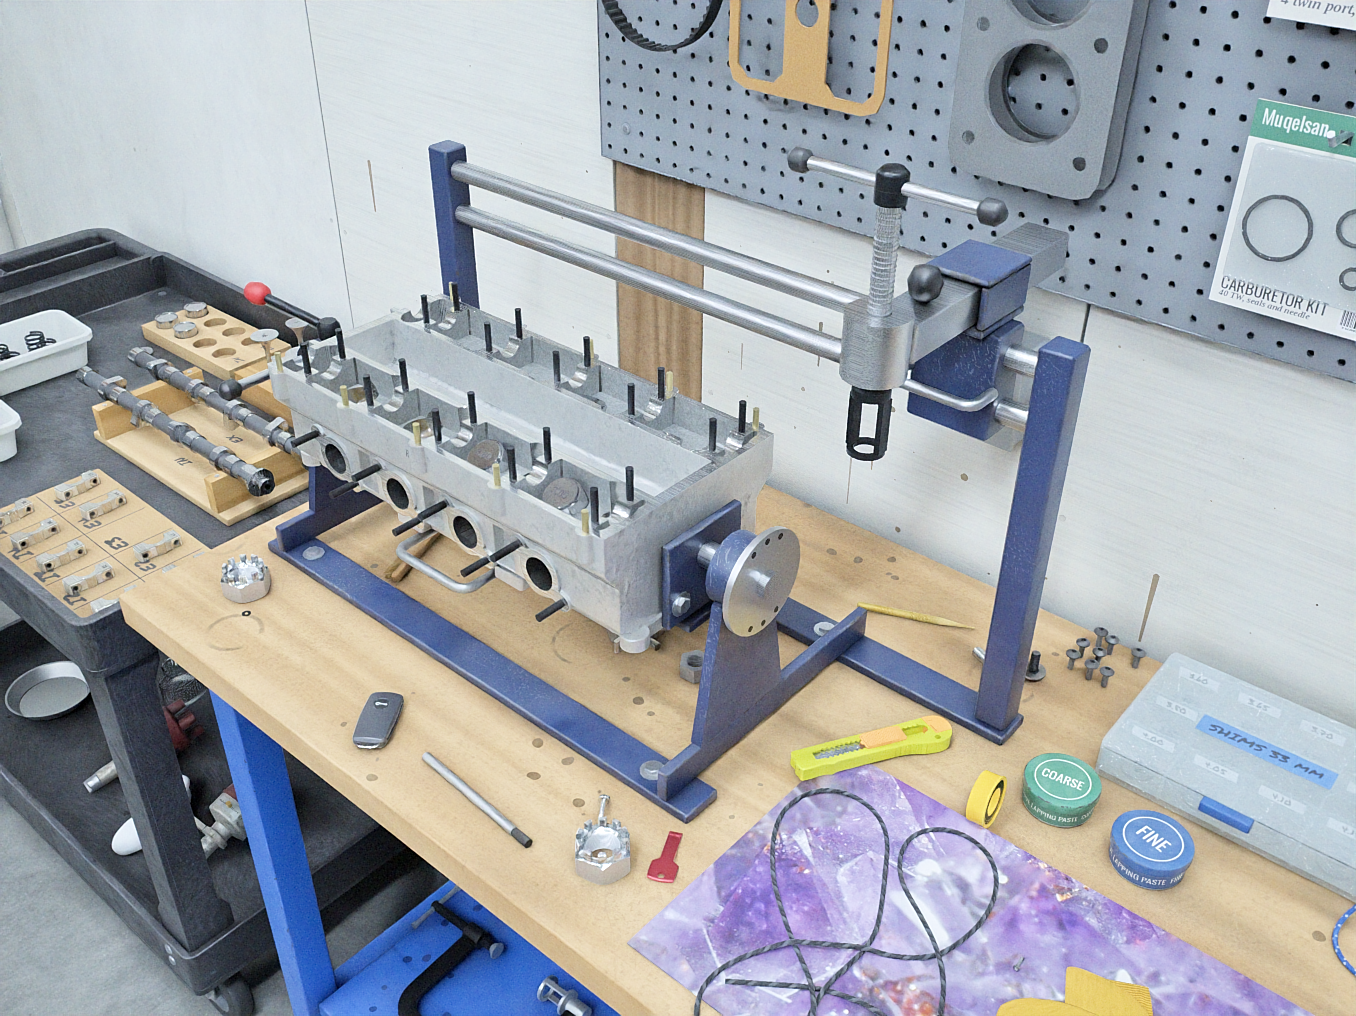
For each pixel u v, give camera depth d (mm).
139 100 2277
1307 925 1057
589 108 1558
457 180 1439
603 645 1349
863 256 1381
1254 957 1031
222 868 2019
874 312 943
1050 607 1413
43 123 2573
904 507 1493
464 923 1881
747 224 1470
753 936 1044
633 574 1087
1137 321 1205
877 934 1046
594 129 1567
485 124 1695
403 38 1732
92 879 1976
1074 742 1232
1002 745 1229
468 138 1730
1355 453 1122
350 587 1411
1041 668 1307
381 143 1862
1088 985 1000
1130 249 1158
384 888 2210
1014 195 1212
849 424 1007
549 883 1090
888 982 1008
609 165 1576
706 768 1202
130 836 2021
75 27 2320
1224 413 1186
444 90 1721
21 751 2230
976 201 857
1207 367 1178
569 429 1245
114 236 2430
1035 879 1093
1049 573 1395
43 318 2163
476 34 1634
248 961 1893
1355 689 1215
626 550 1066
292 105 1971
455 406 1216
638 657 1333
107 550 1694
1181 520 1262
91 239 2449
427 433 1272
